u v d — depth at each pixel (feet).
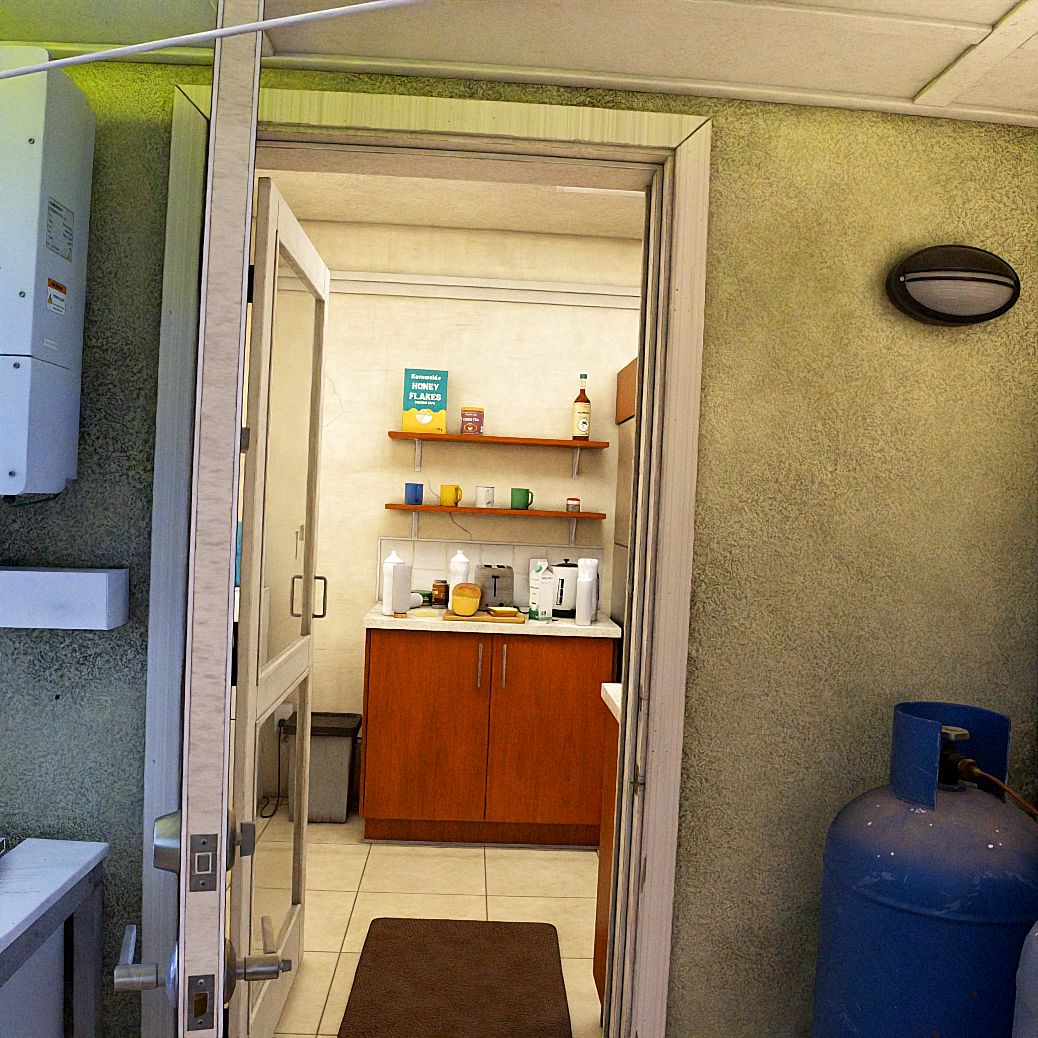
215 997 2.987
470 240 13.876
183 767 2.936
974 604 5.784
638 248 14.005
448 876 11.283
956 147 5.711
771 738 5.736
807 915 5.773
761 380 5.687
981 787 5.155
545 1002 8.408
